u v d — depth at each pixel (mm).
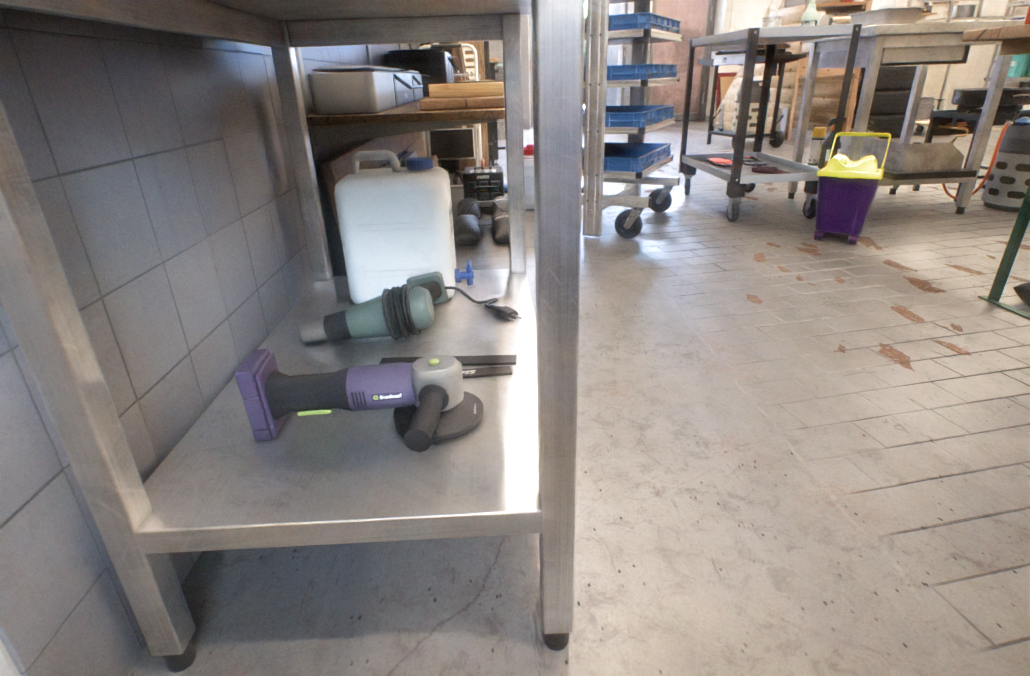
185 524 656
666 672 725
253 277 1190
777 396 1322
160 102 881
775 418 1240
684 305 1855
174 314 892
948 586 828
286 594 857
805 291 1934
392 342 1093
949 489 1016
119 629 736
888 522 947
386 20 1225
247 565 912
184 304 922
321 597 850
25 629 593
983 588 823
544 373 581
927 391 1320
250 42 1064
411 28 1232
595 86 2386
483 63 4475
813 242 2470
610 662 740
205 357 981
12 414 589
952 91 8168
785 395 1325
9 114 602
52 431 640
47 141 652
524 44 7799
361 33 1233
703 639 765
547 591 707
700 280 2070
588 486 1057
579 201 511
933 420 1213
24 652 591
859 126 2644
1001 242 2376
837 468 1079
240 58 1176
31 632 601
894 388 1338
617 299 1925
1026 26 1352
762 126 3380
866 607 801
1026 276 1995
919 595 816
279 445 793
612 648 757
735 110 5421
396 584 867
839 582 841
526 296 1297
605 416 1270
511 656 752
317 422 844
